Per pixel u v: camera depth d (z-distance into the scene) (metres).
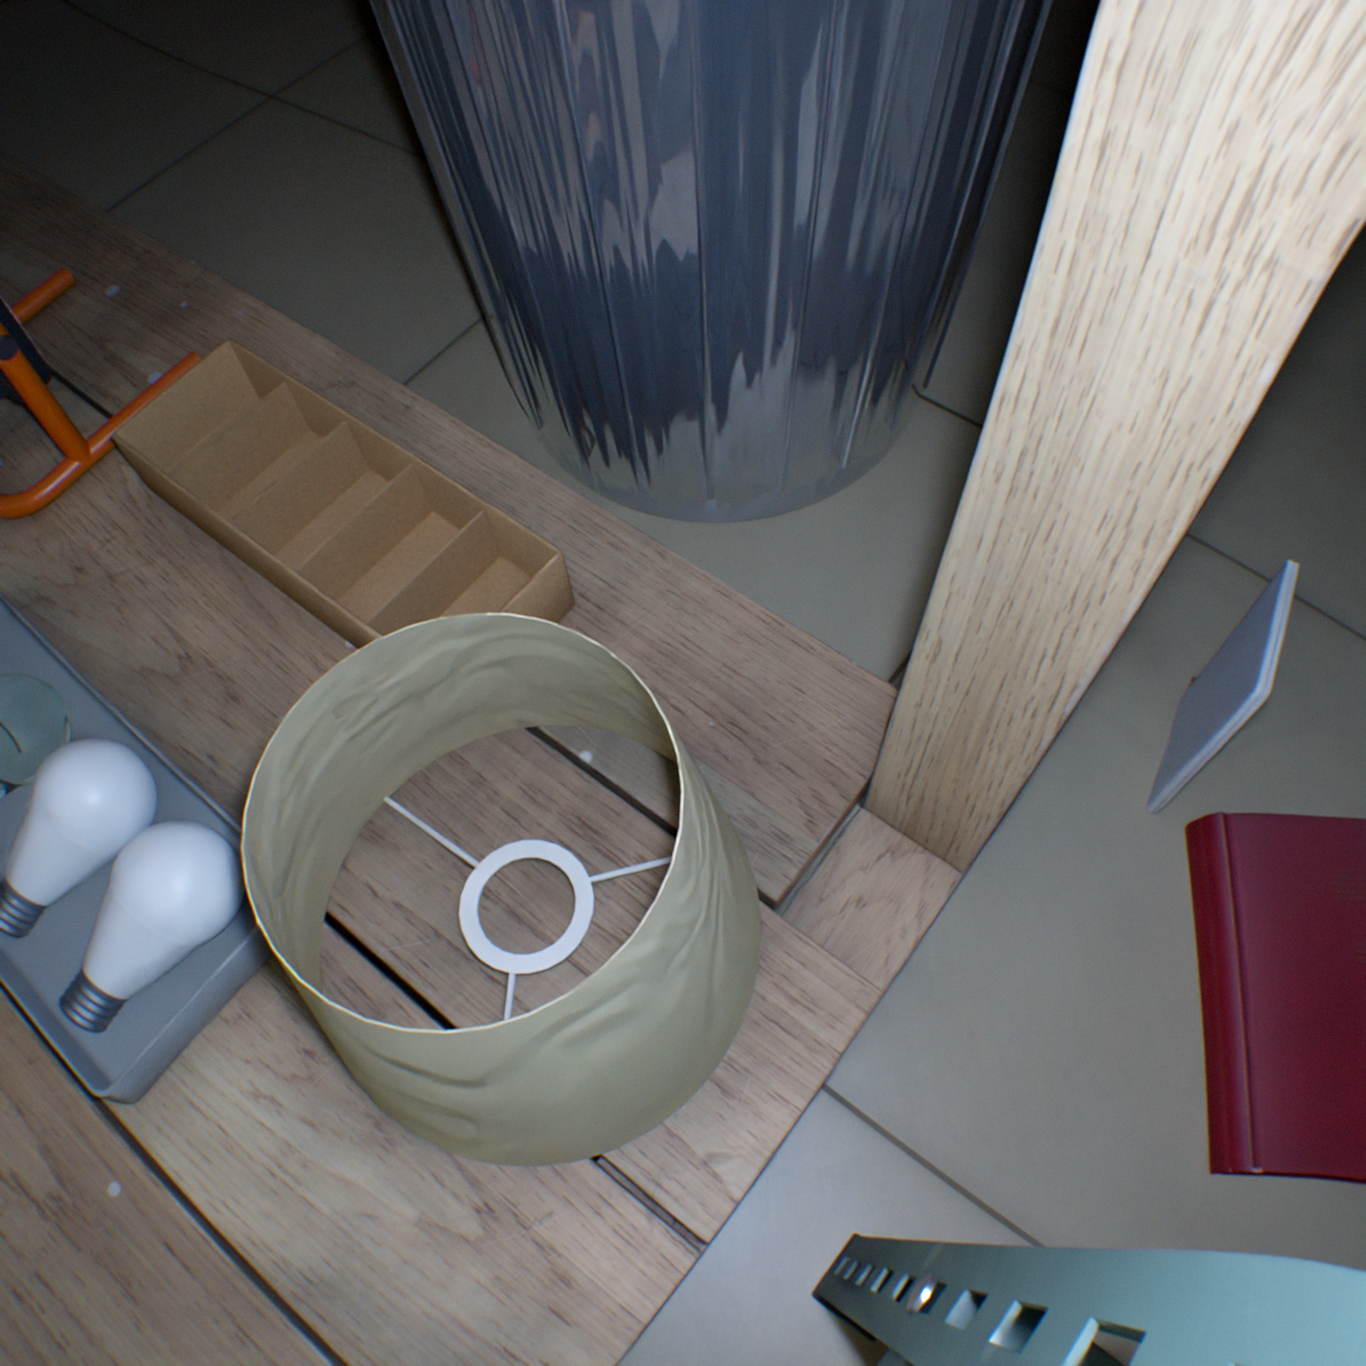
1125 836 0.634
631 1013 0.344
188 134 1.071
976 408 0.805
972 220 0.597
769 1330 0.518
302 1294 0.406
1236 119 0.170
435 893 0.487
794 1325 0.518
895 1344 0.270
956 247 0.602
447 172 0.566
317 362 0.662
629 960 0.321
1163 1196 0.534
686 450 0.681
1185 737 0.610
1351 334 0.829
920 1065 0.578
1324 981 0.546
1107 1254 0.169
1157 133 0.182
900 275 0.577
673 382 0.620
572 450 0.744
